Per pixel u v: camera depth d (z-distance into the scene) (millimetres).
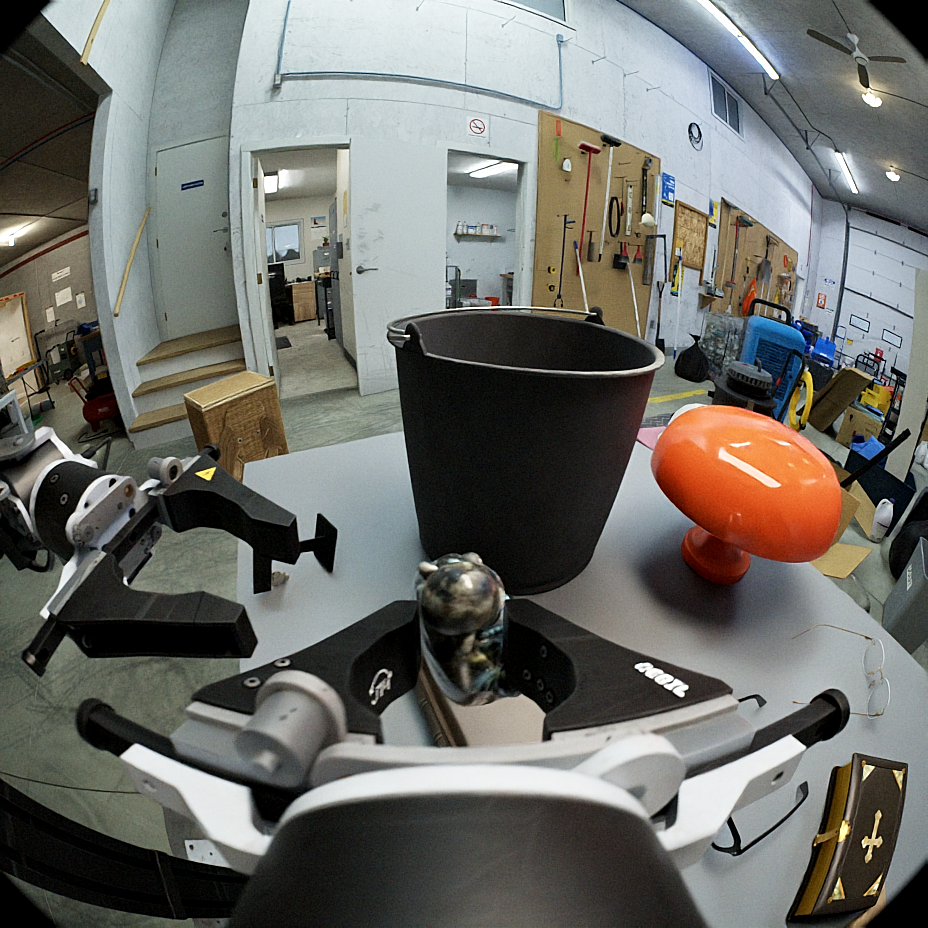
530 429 297
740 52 1833
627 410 310
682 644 345
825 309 6622
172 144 2013
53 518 111
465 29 1772
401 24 1592
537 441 303
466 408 305
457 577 103
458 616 99
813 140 3012
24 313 3582
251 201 2062
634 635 363
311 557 462
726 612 373
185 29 1189
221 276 2993
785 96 2265
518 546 371
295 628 366
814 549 269
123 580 118
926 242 2740
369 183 2194
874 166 2296
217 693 60
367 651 93
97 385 2333
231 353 2734
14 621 777
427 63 1897
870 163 2316
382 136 2152
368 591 420
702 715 52
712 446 344
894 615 789
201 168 2326
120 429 2528
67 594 90
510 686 113
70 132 1017
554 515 349
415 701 305
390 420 2598
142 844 366
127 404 2195
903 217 3036
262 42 1288
